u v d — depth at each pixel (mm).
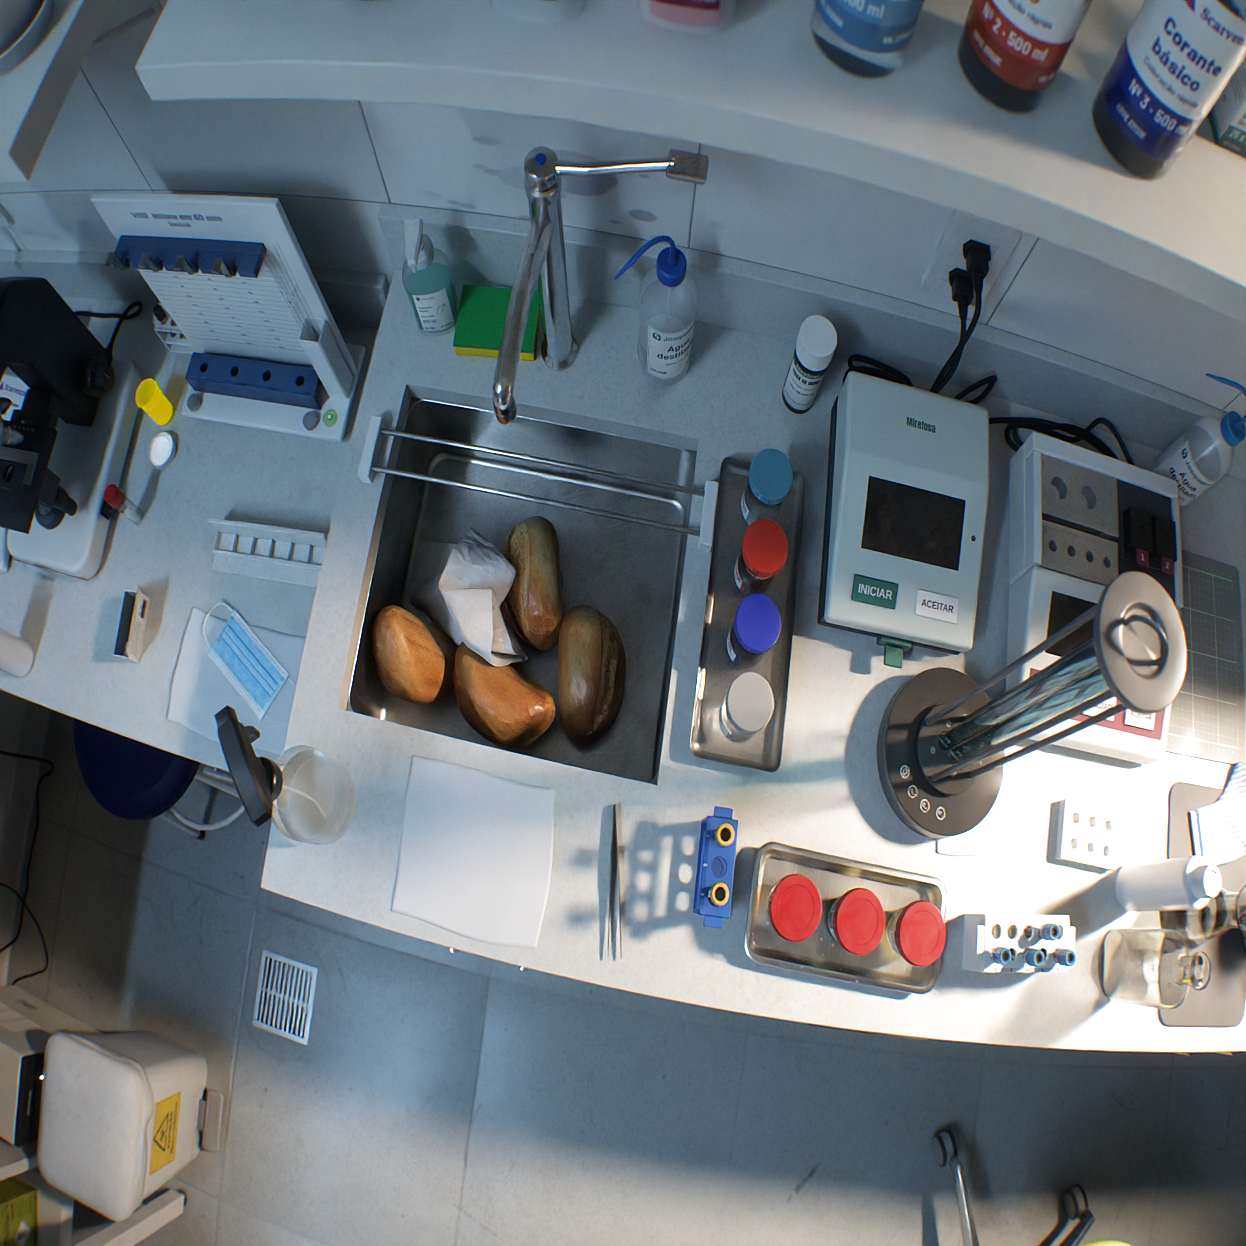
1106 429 1000
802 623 939
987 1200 1566
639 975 848
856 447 882
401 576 1098
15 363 898
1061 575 873
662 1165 1596
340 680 917
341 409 1122
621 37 451
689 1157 1600
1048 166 437
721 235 908
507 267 1002
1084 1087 1621
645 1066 1646
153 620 1073
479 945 852
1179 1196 1542
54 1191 1352
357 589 942
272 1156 1574
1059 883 870
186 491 1119
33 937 1659
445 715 1079
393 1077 1628
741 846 881
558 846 878
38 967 1642
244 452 1134
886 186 461
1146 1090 1612
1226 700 919
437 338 1020
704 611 941
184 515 1111
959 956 852
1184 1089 1608
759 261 933
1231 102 430
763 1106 1626
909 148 435
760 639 836
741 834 884
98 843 1723
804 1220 1566
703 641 926
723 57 448
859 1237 1554
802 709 916
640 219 912
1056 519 897
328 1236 1537
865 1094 1630
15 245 1105
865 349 999
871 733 910
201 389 1122
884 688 923
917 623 879
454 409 1043
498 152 853
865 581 878
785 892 808
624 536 1140
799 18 458
